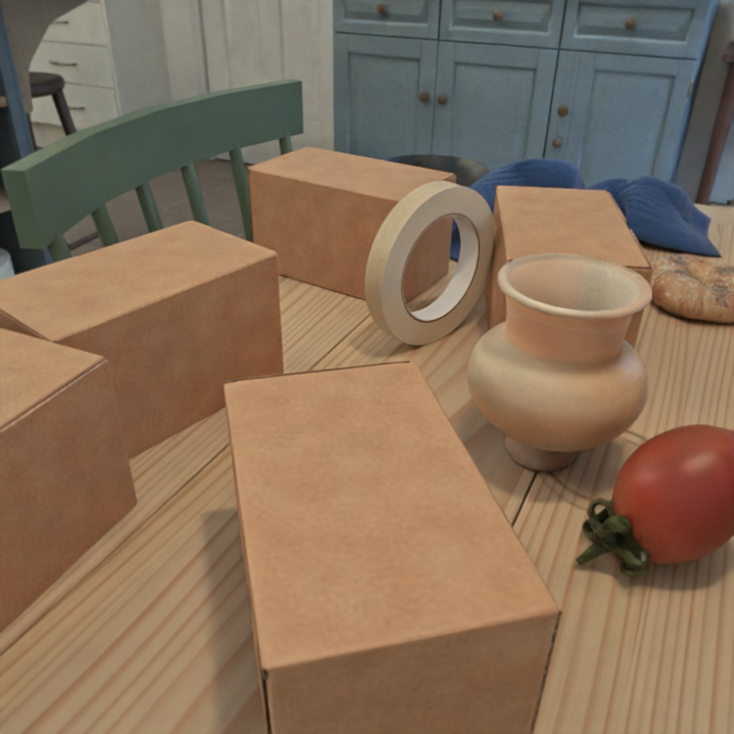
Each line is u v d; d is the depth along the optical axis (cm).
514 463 41.1
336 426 29.2
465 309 54.2
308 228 58.8
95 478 34.2
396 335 49.9
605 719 27.8
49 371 32.0
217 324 42.5
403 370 32.9
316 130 333.1
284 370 49.5
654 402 46.7
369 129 276.4
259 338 45.7
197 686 28.8
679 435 32.8
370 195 54.1
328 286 60.4
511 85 245.3
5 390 30.7
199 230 47.2
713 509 30.8
